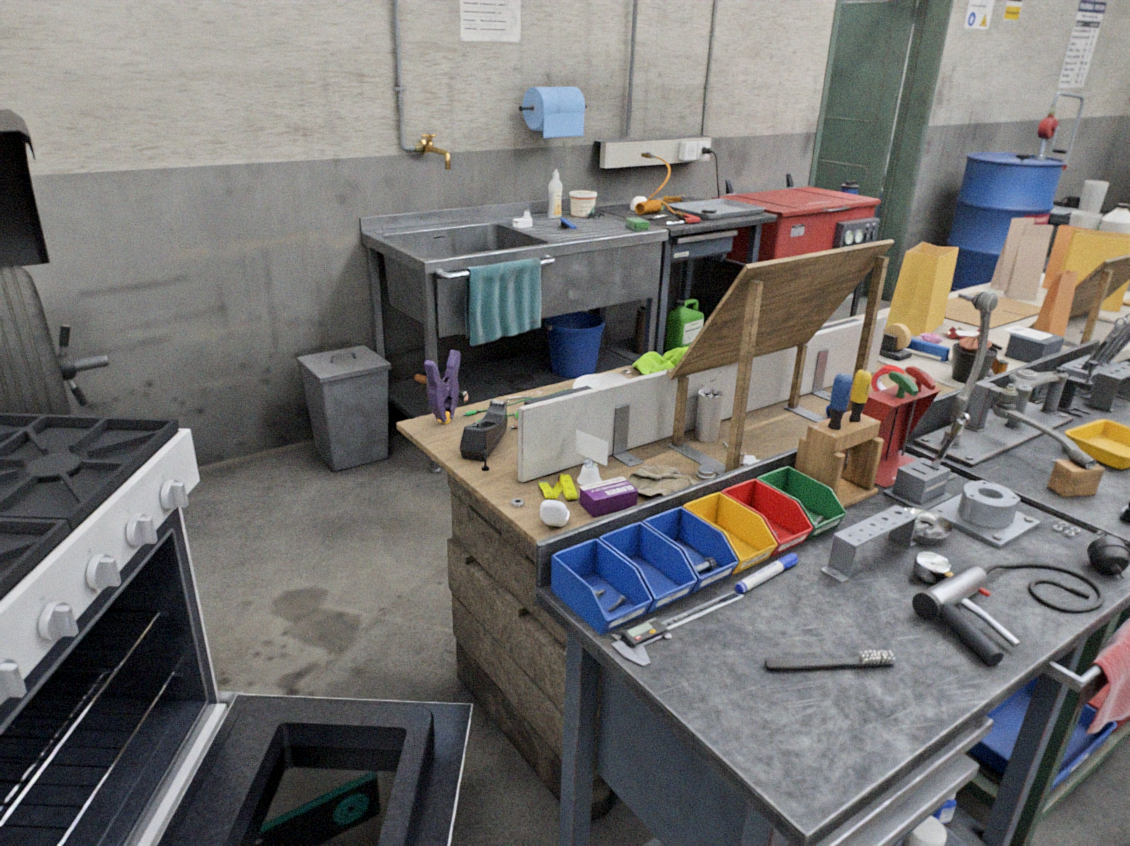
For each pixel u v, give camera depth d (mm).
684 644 1122
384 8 3144
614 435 1783
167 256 3019
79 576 1273
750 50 4279
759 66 4356
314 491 3218
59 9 2579
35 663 1174
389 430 3738
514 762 2025
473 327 3090
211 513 3052
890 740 974
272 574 2713
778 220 4058
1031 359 2460
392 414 3824
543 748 1924
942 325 2804
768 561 1309
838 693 1043
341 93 3166
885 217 5727
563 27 3610
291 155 3143
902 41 5301
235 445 3435
